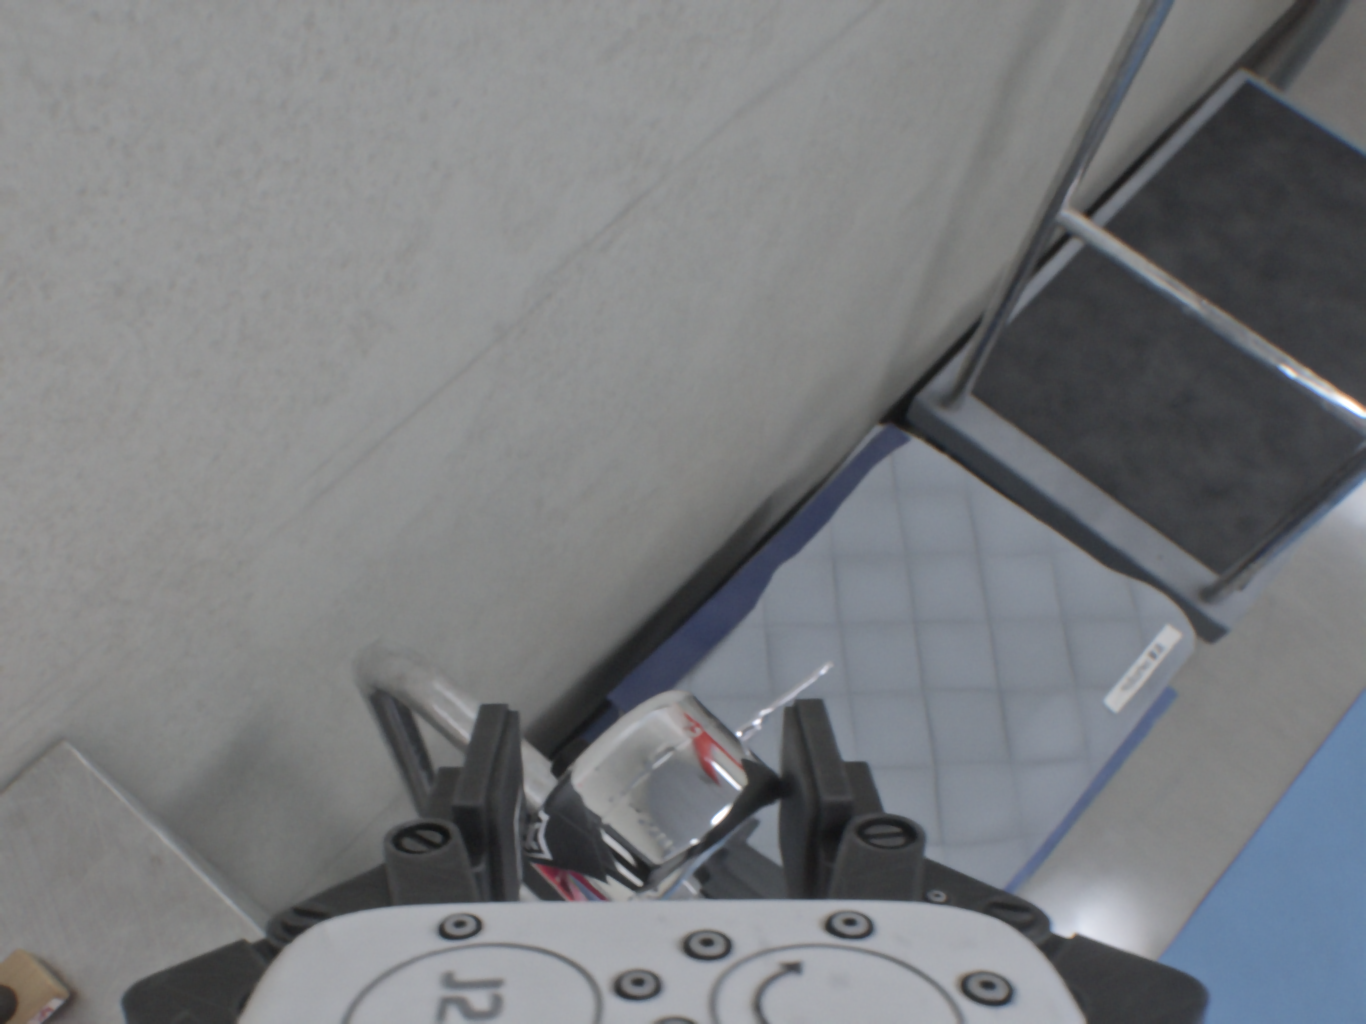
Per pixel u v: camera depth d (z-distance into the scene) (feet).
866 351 4.075
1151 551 4.493
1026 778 3.439
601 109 1.886
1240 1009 4.508
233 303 1.543
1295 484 4.590
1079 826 4.723
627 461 3.028
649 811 0.670
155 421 1.581
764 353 3.277
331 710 2.658
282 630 2.235
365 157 1.548
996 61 3.125
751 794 0.683
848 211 3.034
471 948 0.478
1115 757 4.233
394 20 1.428
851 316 3.667
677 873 0.668
